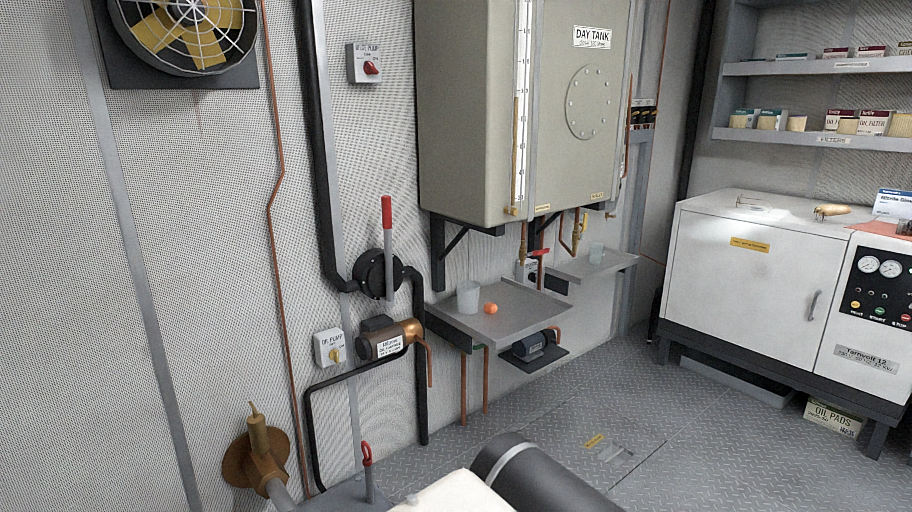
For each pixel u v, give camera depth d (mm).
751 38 2431
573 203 1704
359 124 1524
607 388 2416
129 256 1219
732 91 2447
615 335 2920
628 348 2787
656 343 2840
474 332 1661
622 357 2694
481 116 1376
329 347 1601
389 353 1682
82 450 1265
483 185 1432
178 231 1277
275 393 1579
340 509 1097
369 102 1526
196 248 1316
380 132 1578
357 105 1503
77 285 1168
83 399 1237
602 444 2037
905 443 2025
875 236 1787
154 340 1306
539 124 1494
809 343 2020
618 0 1579
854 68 1944
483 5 1279
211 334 1400
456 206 1556
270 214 1420
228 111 1279
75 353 1201
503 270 2130
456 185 1533
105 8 1061
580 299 2577
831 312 1934
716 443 2036
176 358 1356
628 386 2431
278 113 1361
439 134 1545
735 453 1979
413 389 1969
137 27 1053
